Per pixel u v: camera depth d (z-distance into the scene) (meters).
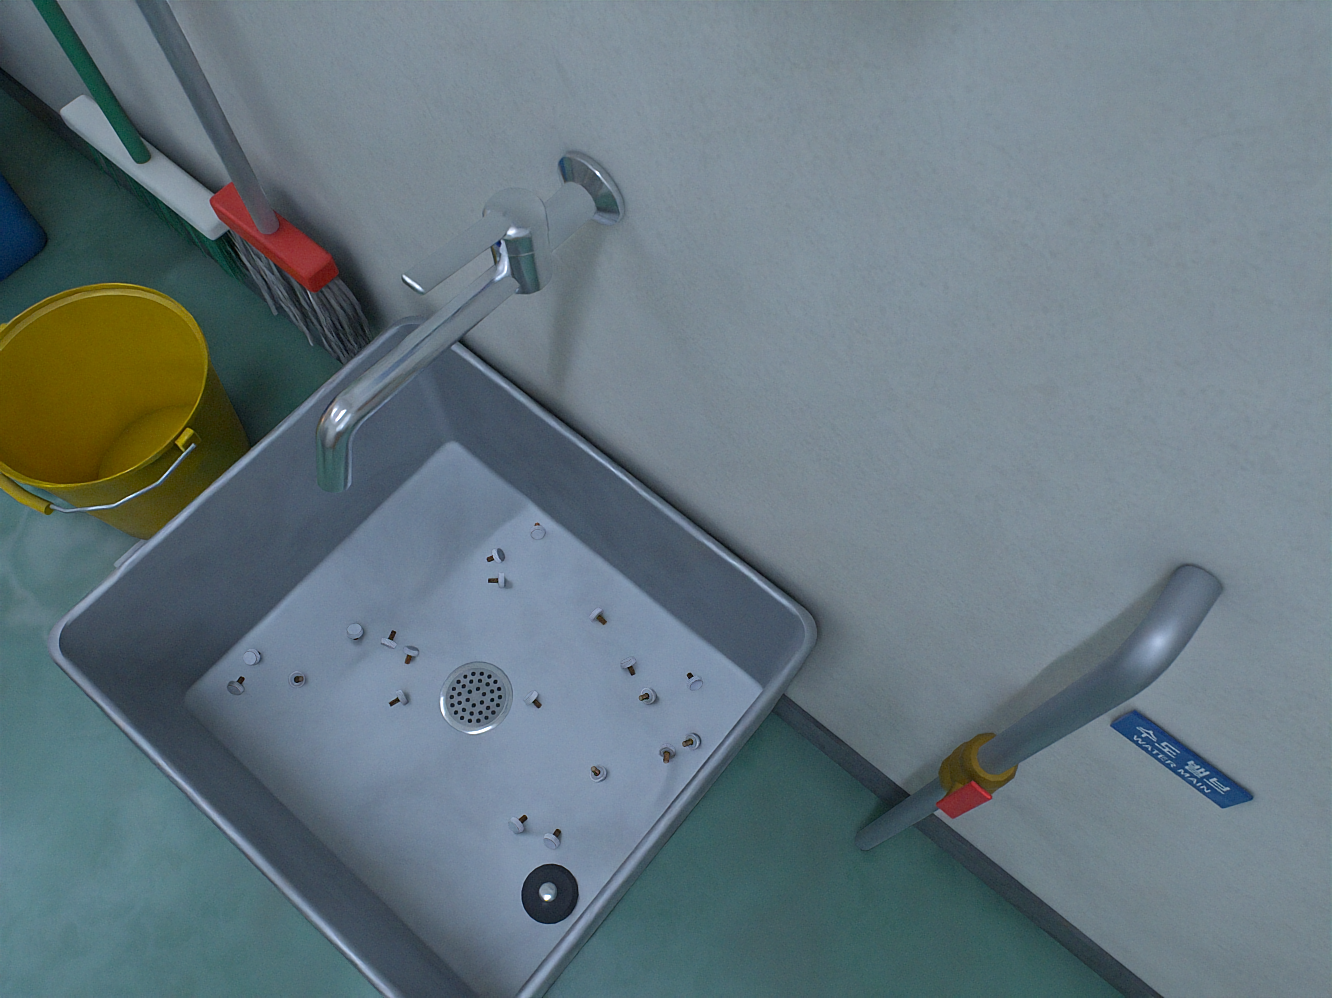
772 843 1.298
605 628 1.227
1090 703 0.602
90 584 1.425
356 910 0.975
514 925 1.095
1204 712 0.669
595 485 1.095
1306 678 0.573
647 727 1.181
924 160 0.482
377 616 1.230
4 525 1.459
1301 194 0.372
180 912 1.258
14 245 1.599
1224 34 0.349
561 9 0.583
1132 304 0.462
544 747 1.170
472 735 1.175
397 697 1.179
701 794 1.053
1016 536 0.666
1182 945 1.001
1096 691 0.588
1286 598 0.536
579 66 0.611
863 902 1.271
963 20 0.414
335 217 1.112
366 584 1.246
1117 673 0.564
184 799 1.312
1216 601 0.576
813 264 0.599
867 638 0.968
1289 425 0.452
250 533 1.109
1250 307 0.421
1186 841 0.827
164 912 1.258
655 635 1.224
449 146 0.804
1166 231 0.422
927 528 0.737
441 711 1.185
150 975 1.230
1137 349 0.479
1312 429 0.445
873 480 0.739
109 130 1.332
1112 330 0.481
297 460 1.098
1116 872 0.978
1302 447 0.456
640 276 0.750
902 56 0.447
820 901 1.271
